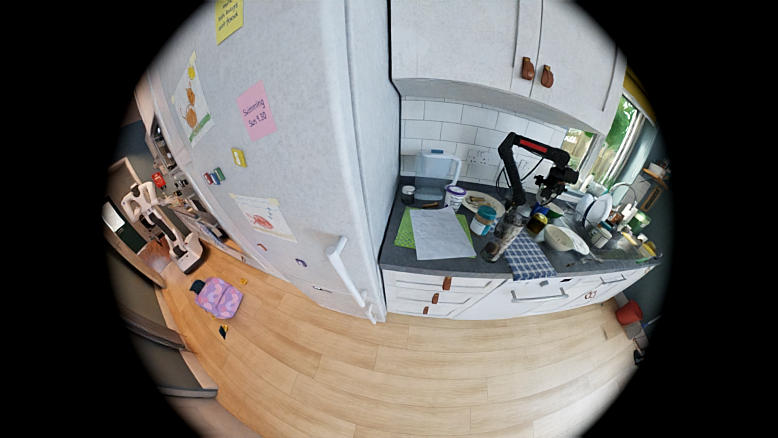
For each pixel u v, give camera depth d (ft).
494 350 2.360
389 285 1.870
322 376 2.089
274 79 0.336
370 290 1.528
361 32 0.388
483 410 1.370
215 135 0.501
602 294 1.545
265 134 0.499
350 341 2.802
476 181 2.515
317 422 1.281
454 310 2.351
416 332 2.984
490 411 1.312
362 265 1.137
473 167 2.349
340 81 0.383
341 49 0.320
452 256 1.395
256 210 0.926
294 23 0.199
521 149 1.882
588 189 2.132
